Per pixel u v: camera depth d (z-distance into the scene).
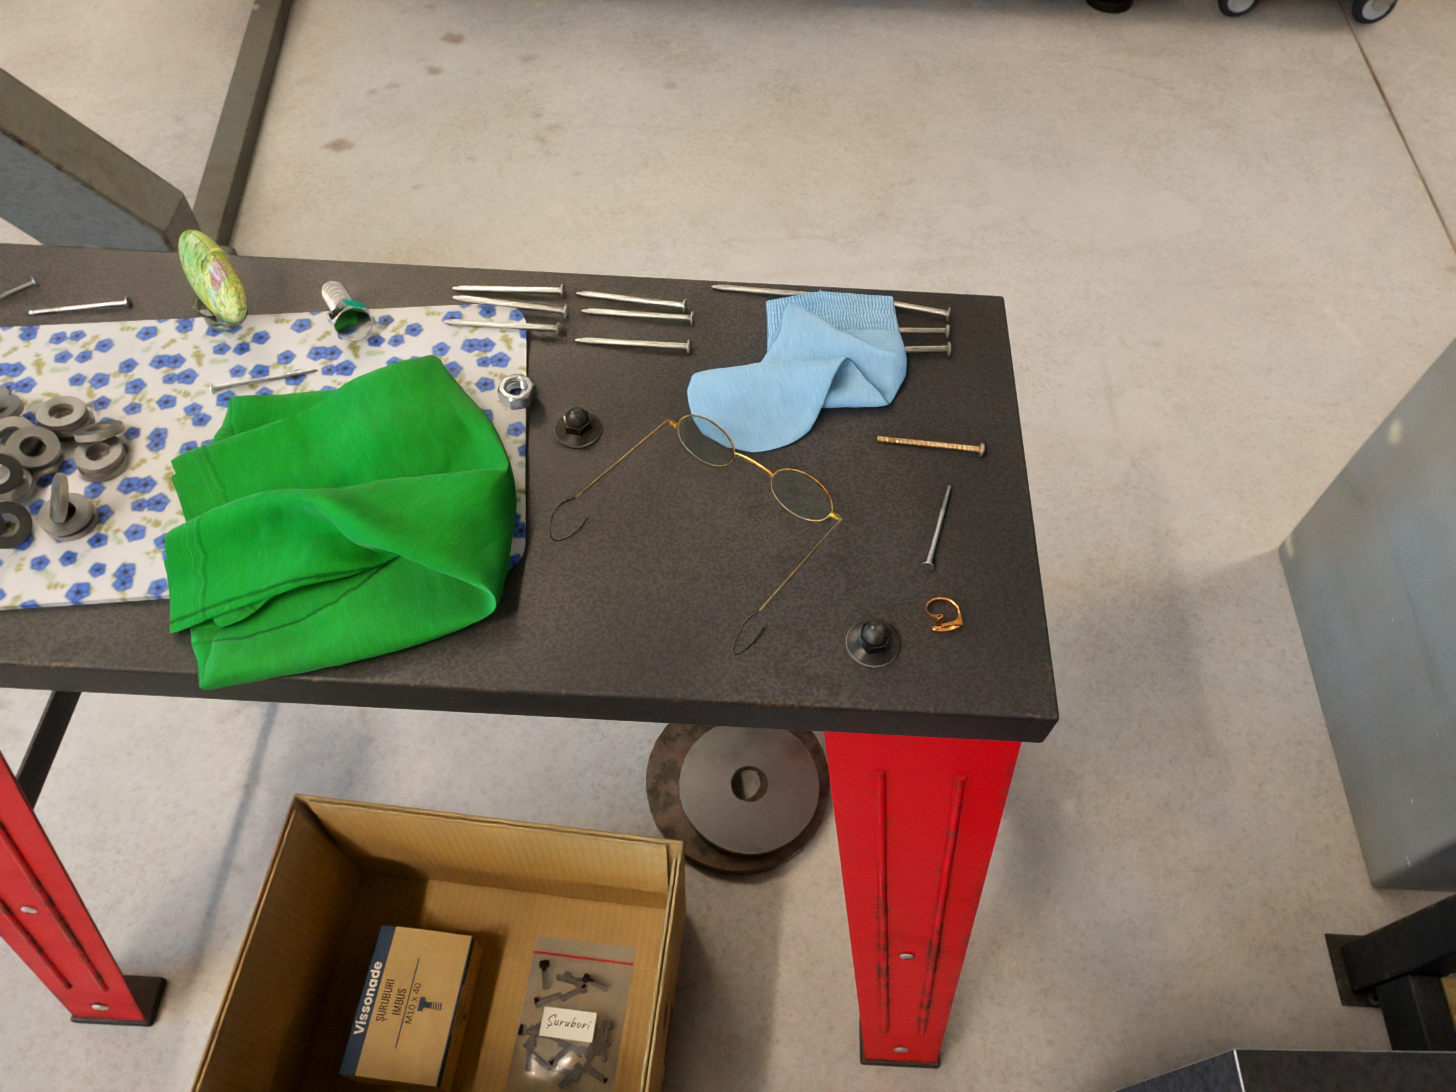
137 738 1.181
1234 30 1.993
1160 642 1.283
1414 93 1.901
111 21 1.906
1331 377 1.525
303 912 0.945
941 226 1.675
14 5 1.924
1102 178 1.749
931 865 0.728
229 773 1.162
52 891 0.813
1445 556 1.036
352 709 1.207
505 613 0.596
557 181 1.706
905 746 0.622
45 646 0.577
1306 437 1.463
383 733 1.192
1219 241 1.674
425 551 0.568
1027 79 1.891
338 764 1.171
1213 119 1.843
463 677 0.574
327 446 0.635
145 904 1.085
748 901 1.104
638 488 0.645
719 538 0.627
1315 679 1.252
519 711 0.593
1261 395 1.502
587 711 0.589
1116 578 1.331
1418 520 1.080
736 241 1.642
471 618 0.582
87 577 0.596
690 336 0.714
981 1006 1.055
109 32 1.888
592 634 0.591
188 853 1.114
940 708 0.572
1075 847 1.145
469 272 0.741
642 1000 1.045
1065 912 1.107
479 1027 1.028
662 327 0.718
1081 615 1.300
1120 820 1.162
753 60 1.898
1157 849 1.146
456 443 0.632
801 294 0.730
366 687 0.575
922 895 0.761
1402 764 1.085
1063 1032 1.045
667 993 0.909
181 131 1.746
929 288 1.599
